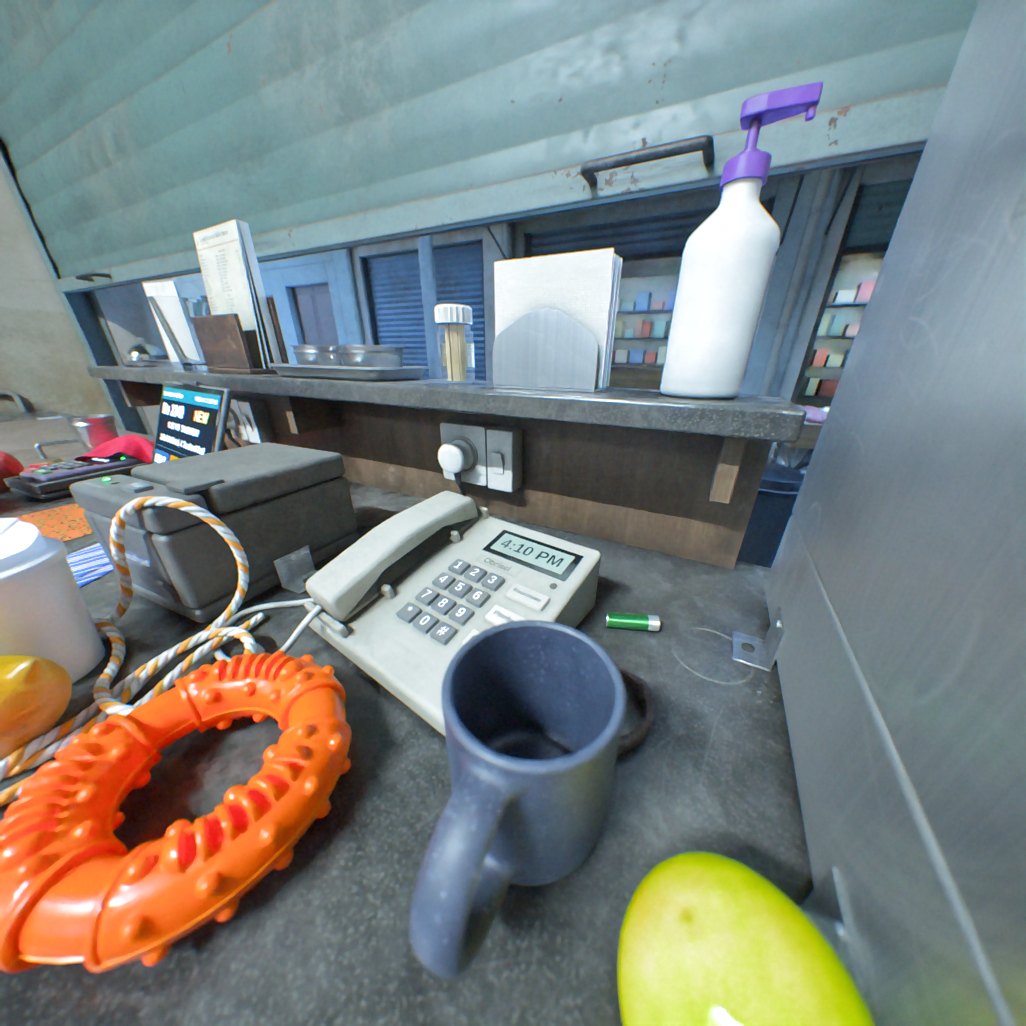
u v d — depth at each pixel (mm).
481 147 536
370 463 678
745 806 206
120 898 137
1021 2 165
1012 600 101
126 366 806
